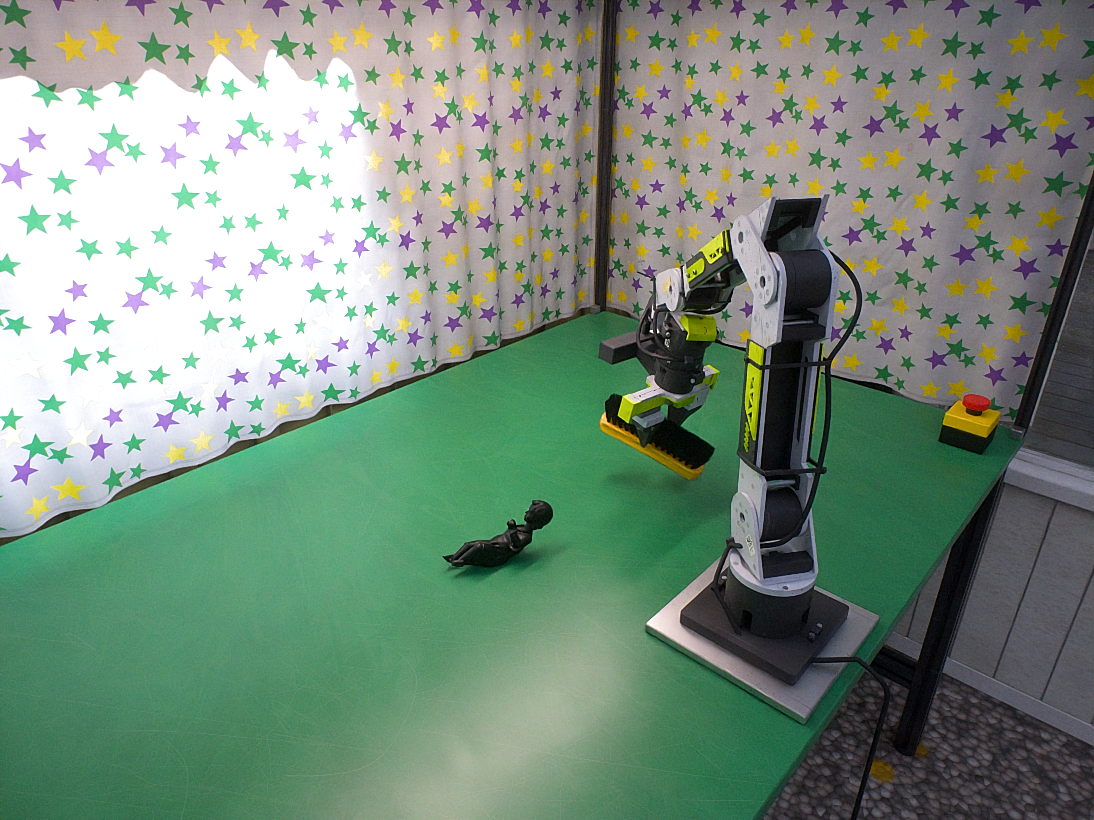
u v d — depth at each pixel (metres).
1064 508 1.535
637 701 0.783
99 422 1.085
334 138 1.225
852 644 0.838
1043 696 1.695
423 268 1.436
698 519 1.072
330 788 0.694
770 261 0.716
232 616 0.896
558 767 0.713
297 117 1.171
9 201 0.919
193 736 0.744
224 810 0.674
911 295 1.370
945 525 1.059
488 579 0.956
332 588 0.940
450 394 1.435
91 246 1.008
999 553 1.654
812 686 0.785
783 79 1.411
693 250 1.649
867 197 1.368
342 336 1.346
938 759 1.621
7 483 1.006
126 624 0.884
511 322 1.678
